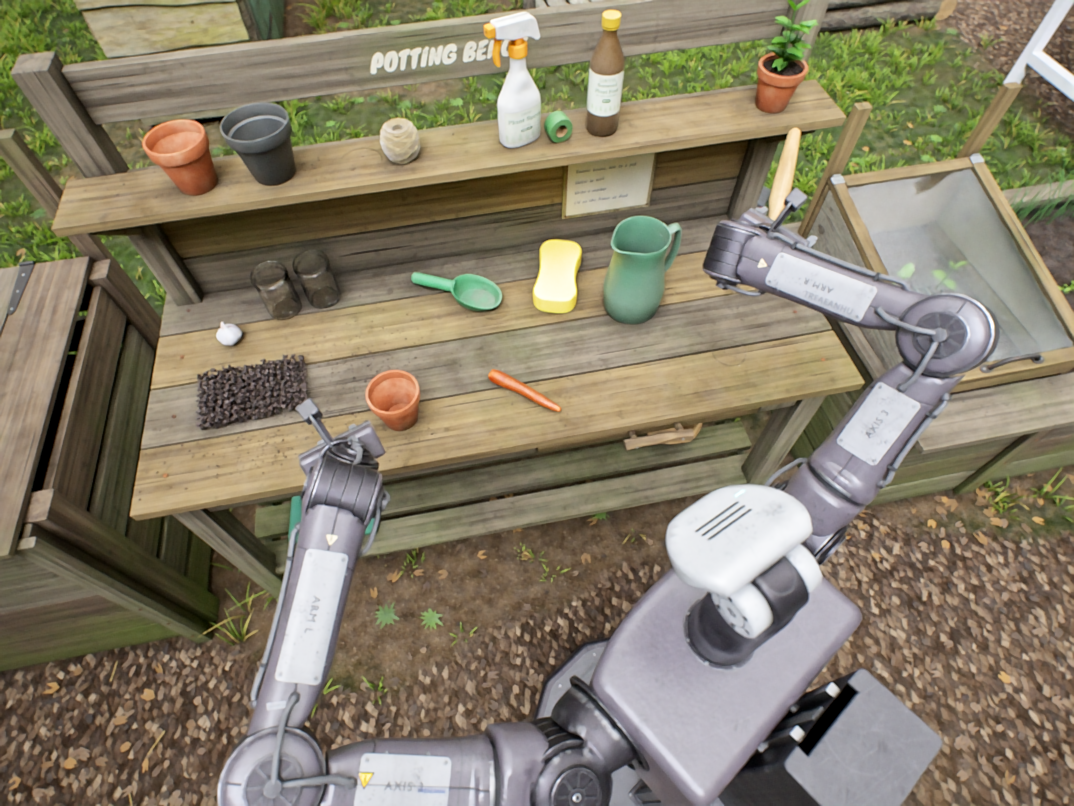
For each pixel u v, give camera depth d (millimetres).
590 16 1141
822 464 793
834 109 1239
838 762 585
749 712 648
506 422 1279
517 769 644
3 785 1685
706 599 632
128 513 1726
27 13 4107
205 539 1400
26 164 1417
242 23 2977
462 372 1352
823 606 706
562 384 1328
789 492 814
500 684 1794
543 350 1380
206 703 1787
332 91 1164
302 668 627
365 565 2000
